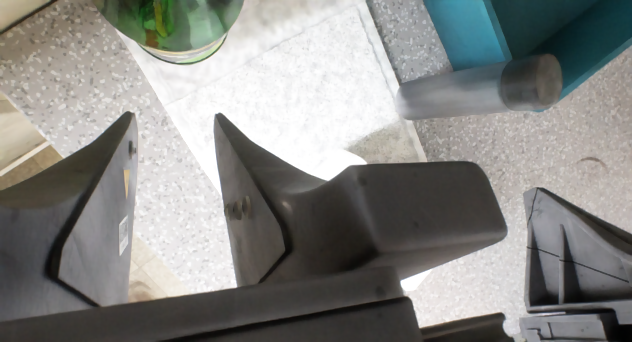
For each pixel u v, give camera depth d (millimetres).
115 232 96
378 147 368
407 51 359
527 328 213
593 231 202
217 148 138
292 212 64
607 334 175
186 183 324
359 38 338
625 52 444
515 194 441
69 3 271
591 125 454
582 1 405
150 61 291
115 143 100
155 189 317
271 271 82
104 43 283
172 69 297
